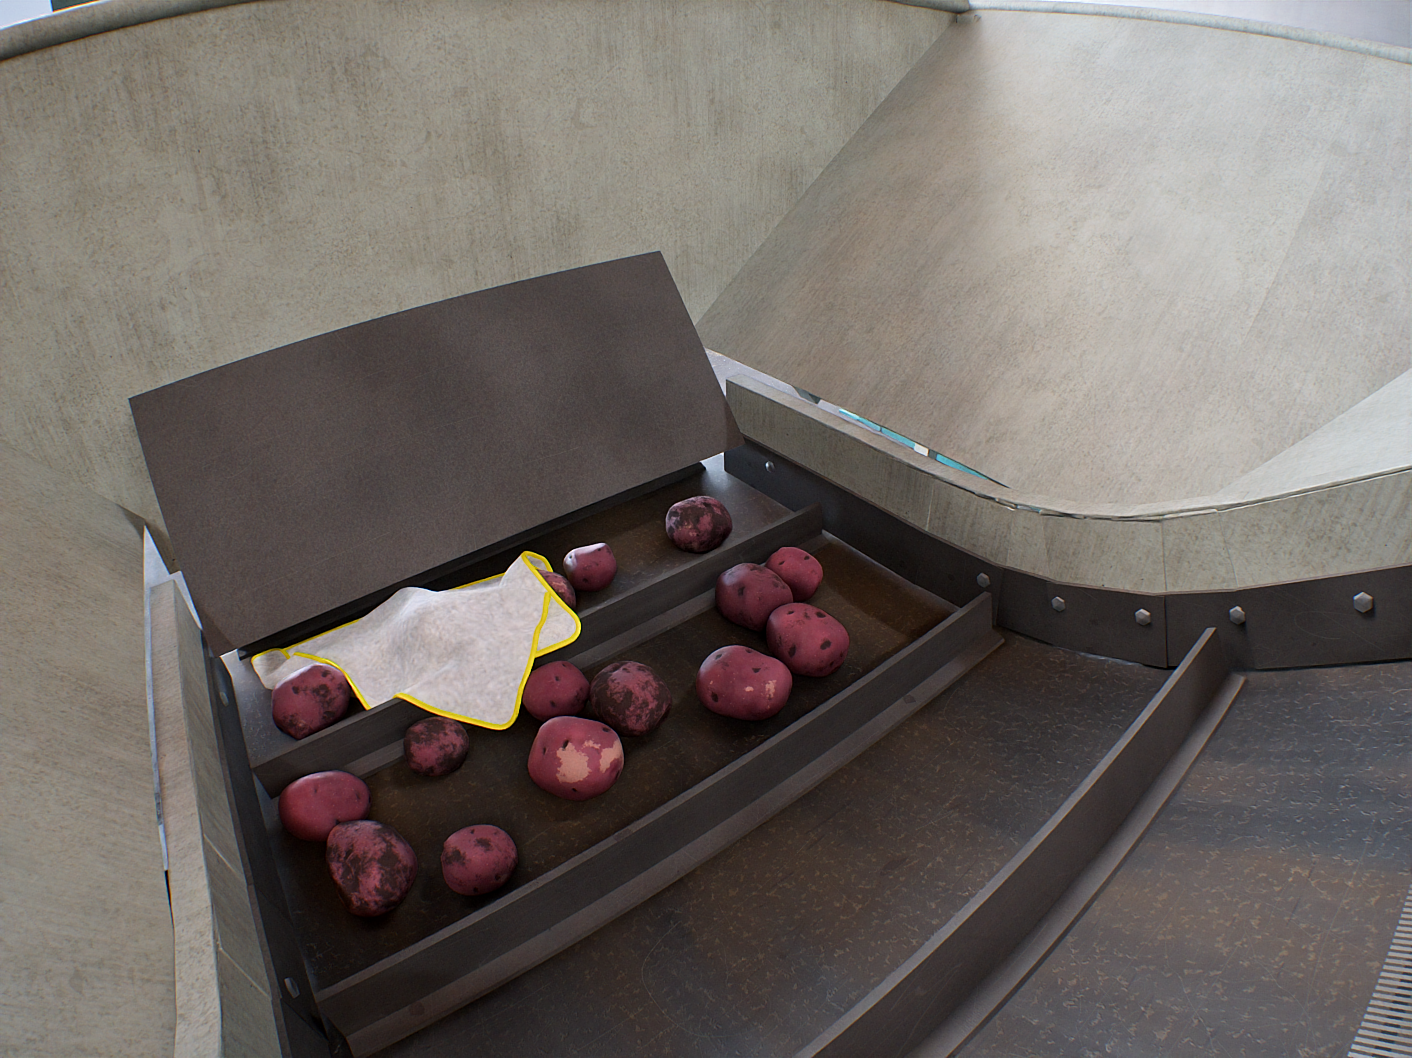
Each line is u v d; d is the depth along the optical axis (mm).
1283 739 390
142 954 291
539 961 447
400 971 404
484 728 654
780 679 634
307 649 750
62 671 414
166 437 651
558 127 794
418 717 635
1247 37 721
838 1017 353
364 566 727
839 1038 287
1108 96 814
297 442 715
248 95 579
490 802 583
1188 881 327
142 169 549
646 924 468
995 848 444
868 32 982
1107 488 624
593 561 798
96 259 558
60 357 573
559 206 846
